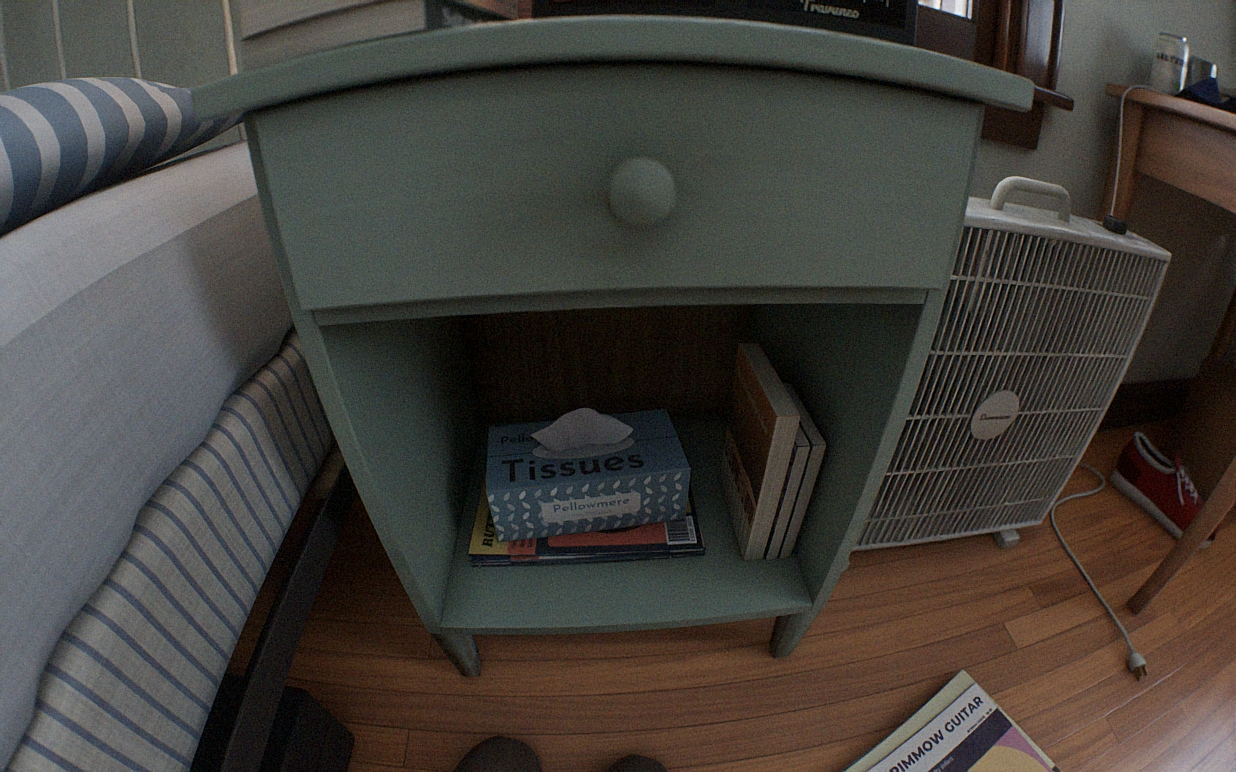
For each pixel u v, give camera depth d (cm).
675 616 50.8
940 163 24.3
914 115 22.8
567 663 60.4
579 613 51.3
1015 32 50.7
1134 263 44.0
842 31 25.7
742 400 55.8
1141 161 50.6
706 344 73.7
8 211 16.4
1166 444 80.4
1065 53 51.3
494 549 57.0
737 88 22.3
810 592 51.9
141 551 23.0
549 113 22.6
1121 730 39.6
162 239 25.5
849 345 42.9
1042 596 61.1
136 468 23.4
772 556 56.1
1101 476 80.3
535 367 74.2
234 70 43.3
